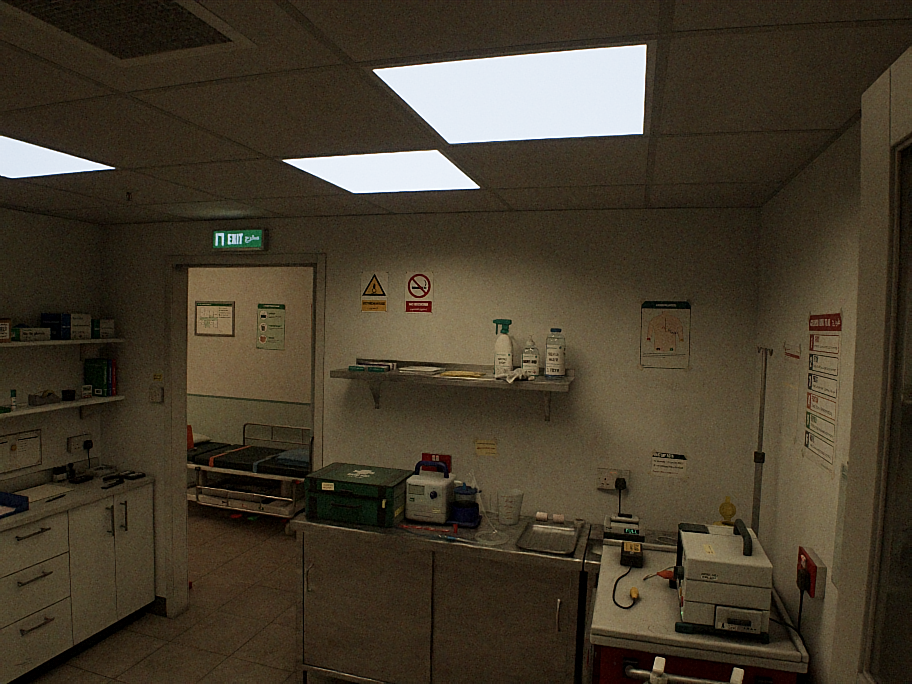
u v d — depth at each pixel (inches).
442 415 115.42
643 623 64.92
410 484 105.47
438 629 100.26
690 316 102.19
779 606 67.05
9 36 41.22
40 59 45.28
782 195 83.81
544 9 37.45
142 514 131.87
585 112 56.39
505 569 96.68
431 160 75.85
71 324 123.90
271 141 68.68
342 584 104.24
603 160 73.45
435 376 103.95
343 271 120.62
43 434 125.57
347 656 104.39
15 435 118.72
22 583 102.20
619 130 61.40
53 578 109.97
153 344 134.81
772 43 40.44
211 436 224.93
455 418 114.70
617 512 106.51
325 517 106.10
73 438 131.47
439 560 99.88
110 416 139.12
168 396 133.47
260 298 217.15
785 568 74.15
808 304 69.81
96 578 119.73
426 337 115.94
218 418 223.78
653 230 103.58
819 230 66.16
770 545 82.76
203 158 76.67
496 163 76.59
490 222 111.79
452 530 102.56
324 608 105.42
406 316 117.01
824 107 51.93
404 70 47.75
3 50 43.54
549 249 108.81
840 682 21.00
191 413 227.32
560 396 108.92
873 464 19.55
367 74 48.63
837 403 58.31
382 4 37.37
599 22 38.85
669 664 61.07
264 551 177.91
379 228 118.16
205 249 130.05
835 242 60.59
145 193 100.30
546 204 103.19
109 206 113.15
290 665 119.35
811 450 66.16
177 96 54.15
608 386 106.45
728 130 59.87
